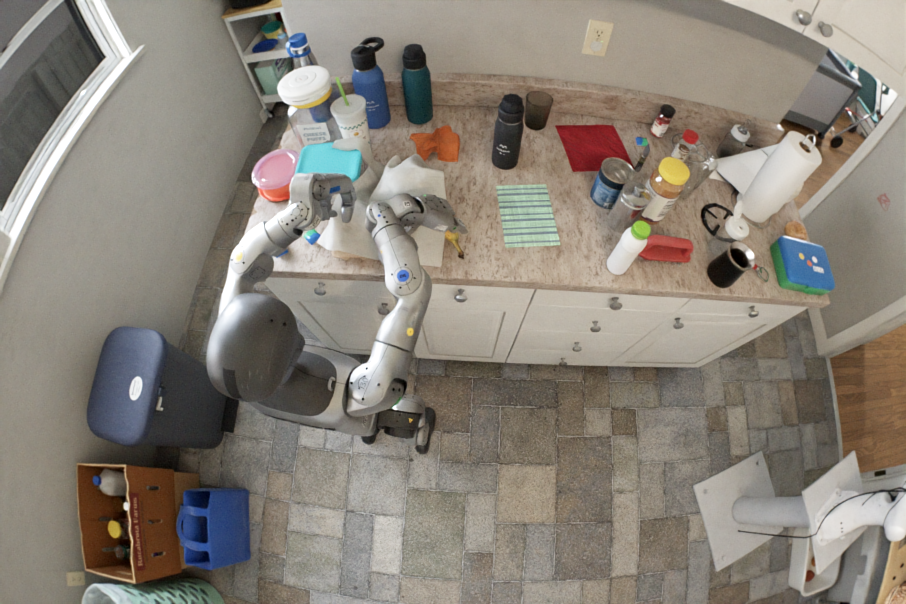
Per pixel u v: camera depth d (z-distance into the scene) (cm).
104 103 110.1
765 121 104.9
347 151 94.0
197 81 167.3
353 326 134.4
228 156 210.7
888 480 104.4
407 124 112.4
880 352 172.3
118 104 118.1
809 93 218.2
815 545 83.0
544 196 100.5
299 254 94.0
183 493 138.0
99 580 100.3
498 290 101.4
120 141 124.8
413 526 147.9
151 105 138.5
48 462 91.0
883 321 125.8
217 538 122.3
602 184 92.6
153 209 153.7
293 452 159.7
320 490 153.3
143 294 152.1
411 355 62.9
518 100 85.4
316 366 59.8
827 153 245.8
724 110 105.4
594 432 163.0
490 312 116.2
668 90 104.9
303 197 63.8
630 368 174.4
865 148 129.1
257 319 43.9
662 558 138.8
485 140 109.2
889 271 122.7
